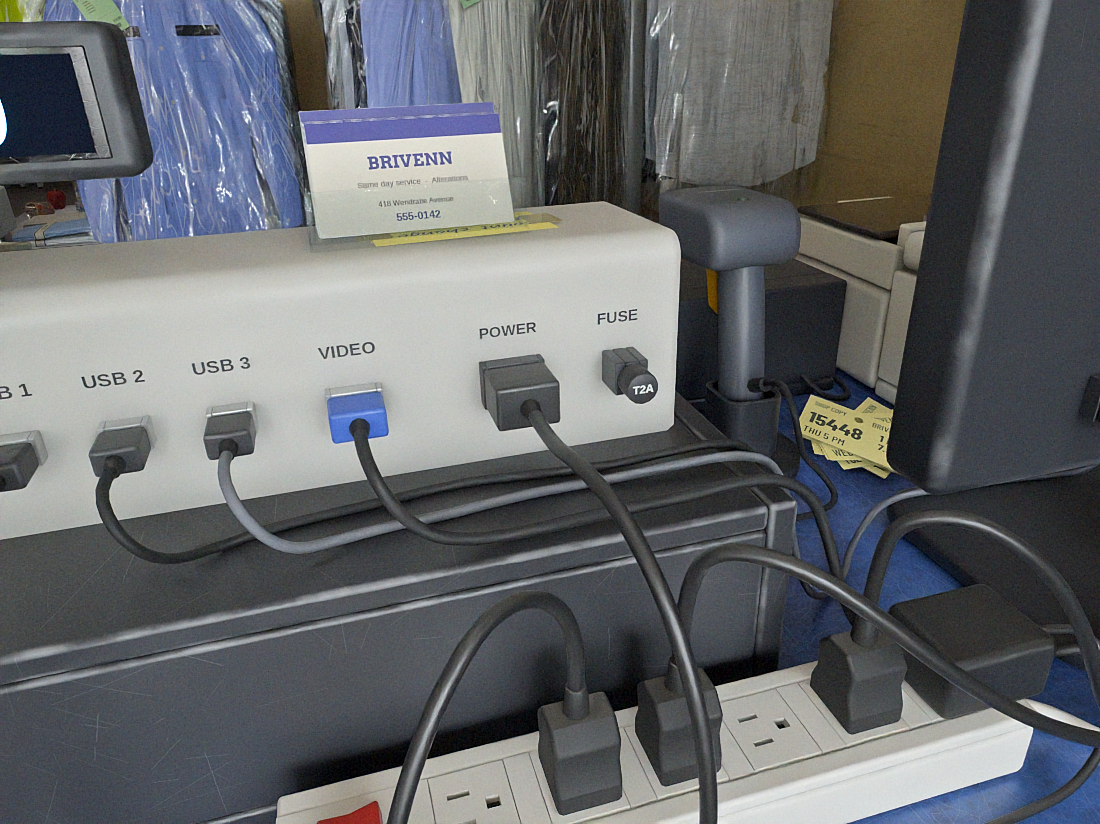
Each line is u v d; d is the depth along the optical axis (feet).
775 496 1.116
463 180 1.213
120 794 0.981
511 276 1.126
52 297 0.985
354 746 1.056
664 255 1.181
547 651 1.084
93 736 0.937
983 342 1.131
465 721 1.094
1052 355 1.179
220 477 0.937
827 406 1.985
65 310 0.985
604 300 1.183
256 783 1.034
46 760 0.932
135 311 1.006
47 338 0.989
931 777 1.050
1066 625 1.145
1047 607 1.362
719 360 1.838
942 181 1.117
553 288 1.152
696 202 1.743
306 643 0.968
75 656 0.888
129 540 0.914
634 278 1.182
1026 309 1.128
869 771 1.005
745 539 1.104
